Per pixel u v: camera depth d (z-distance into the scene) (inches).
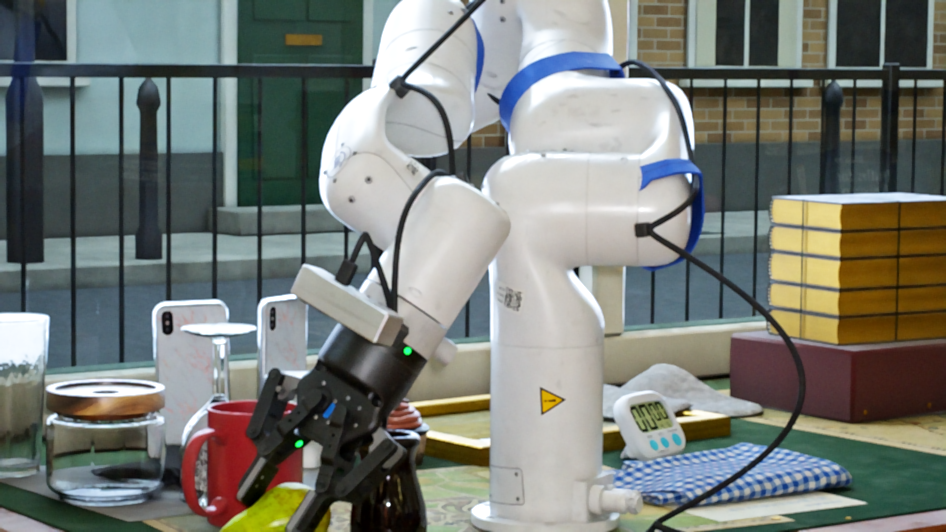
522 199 76.97
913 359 103.83
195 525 78.69
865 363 102.09
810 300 105.10
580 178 76.98
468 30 83.51
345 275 71.38
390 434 76.48
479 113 87.32
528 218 76.92
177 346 93.55
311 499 72.19
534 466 77.66
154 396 82.07
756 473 84.76
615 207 76.65
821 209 104.23
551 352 77.29
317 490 72.17
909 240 105.41
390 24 83.72
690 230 79.30
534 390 77.44
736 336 107.59
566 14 84.43
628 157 77.62
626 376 113.46
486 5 86.27
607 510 77.76
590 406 78.06
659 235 76.27
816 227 104.39
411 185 75.09
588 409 78.01
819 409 103.45
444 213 72.78
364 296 71.13
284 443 74.15
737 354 107.51
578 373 77.62
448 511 81.56
